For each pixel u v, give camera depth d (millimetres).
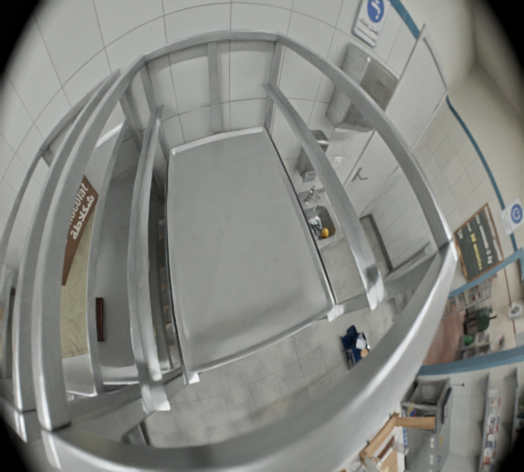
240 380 1430
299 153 826
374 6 188
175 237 400
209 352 320
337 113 570
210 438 1141
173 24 201
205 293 364
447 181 884
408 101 597
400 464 442
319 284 409
